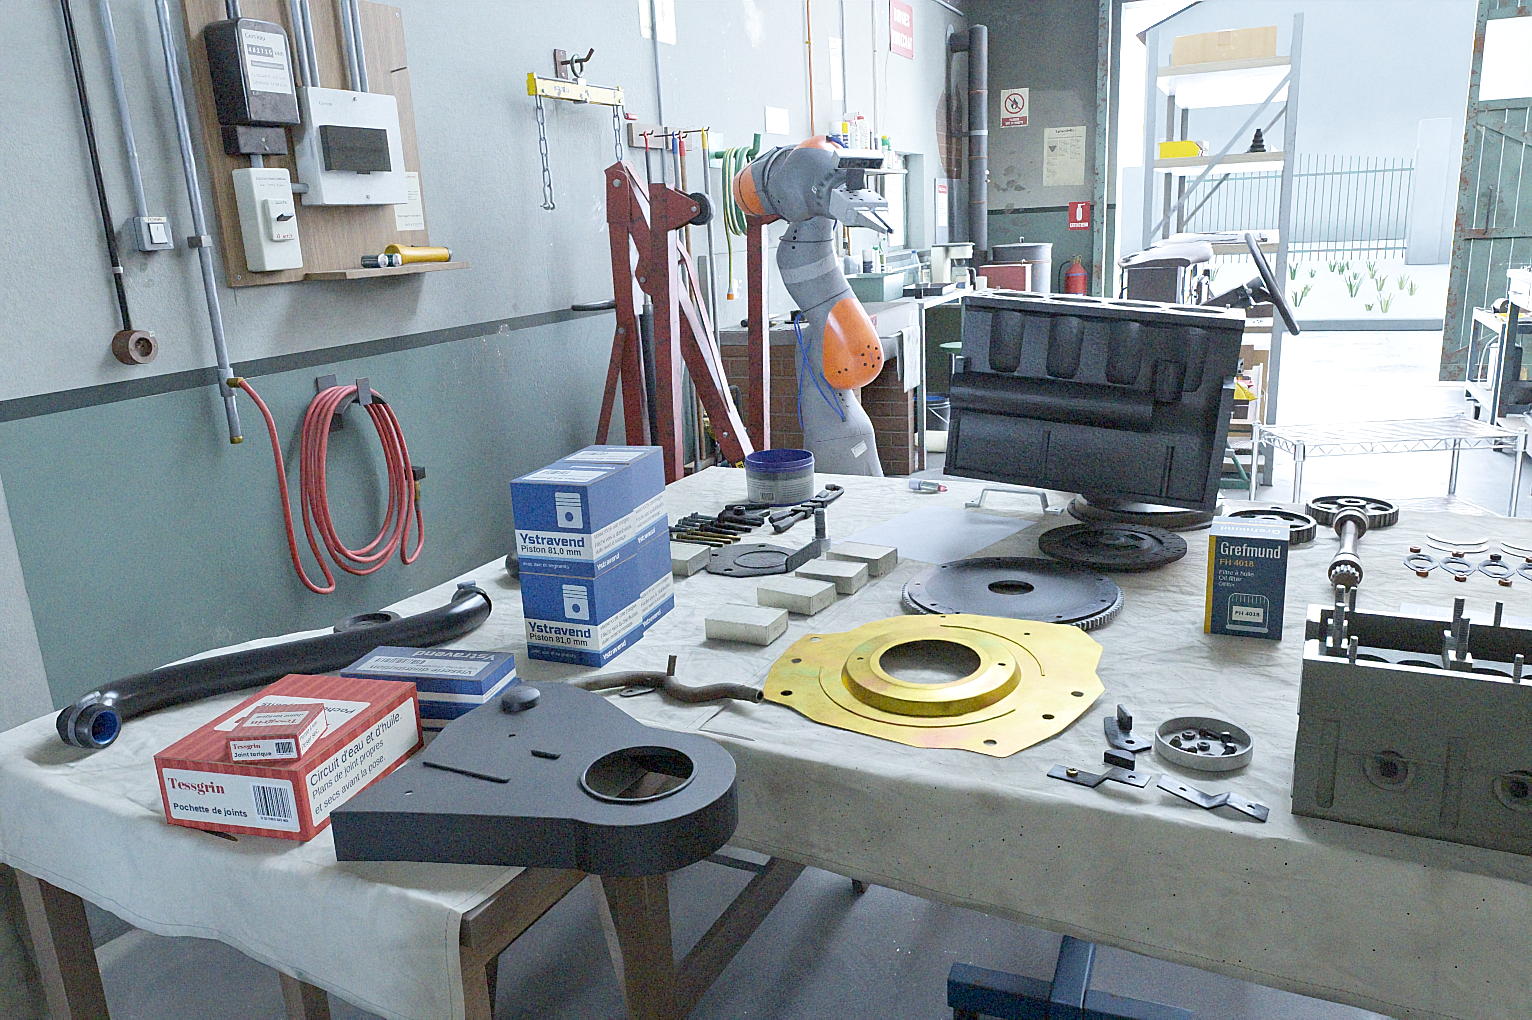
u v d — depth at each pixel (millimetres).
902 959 1972
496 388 3330
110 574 2237
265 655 1299
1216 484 1536
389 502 2900
